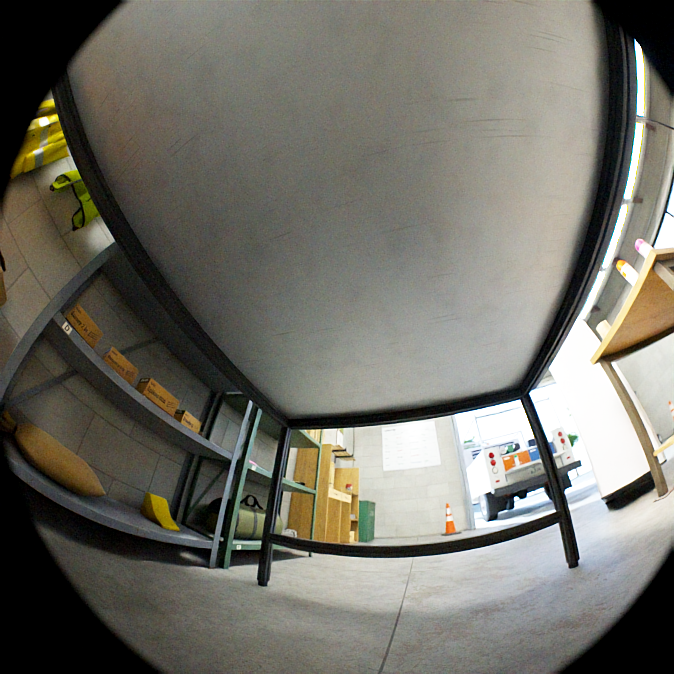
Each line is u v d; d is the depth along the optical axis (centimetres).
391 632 30.3
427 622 33.2
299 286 51.5
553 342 58.1
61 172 32.4
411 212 39.3
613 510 58.2
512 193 34.6
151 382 62.7
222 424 127.1
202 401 115.2
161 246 42.4
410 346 65.3
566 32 11.6
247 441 103.7
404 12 17.0
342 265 47.6
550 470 58.0
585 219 34.7
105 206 29.5
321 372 75.5
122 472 55.5
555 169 29.6
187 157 30.3
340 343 64.9
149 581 24.1
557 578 31.4
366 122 29.2
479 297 52.3
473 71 21.9
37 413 24.7
